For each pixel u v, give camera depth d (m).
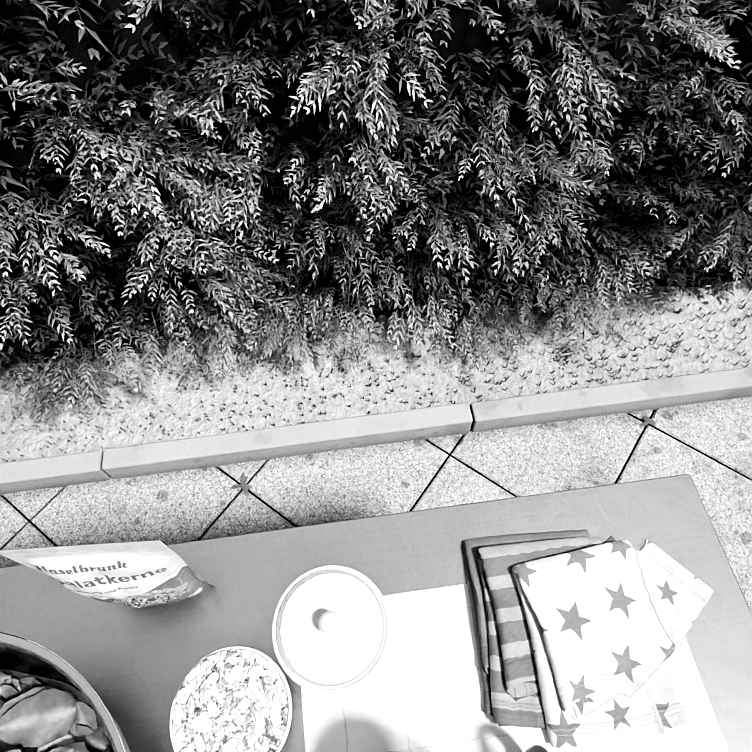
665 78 1.214
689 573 0.624
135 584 0.527
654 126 1.262
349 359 1.728
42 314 1.514
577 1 1.015
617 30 1.123
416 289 1.684
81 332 1.641
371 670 0.531
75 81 1.070
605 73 1.163
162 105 1.057
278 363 1.727
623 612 0.590
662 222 1.534
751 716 0.557
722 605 0.609
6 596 0.631
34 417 1.594
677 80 1.213
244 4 0.985
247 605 0.620
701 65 1.229
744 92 1.134
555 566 0.601
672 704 0.560
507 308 1.689
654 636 0.587
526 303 1.783
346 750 0.550
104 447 1.601
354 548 0.648
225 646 0.600
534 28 1.065
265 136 1.173
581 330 1.747
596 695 0.555
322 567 0.579
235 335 1.784
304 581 0.569
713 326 1.757
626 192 1.507
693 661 0.582
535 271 1.648
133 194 1.124
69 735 0.505
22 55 0.979
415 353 1.733
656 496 0.670
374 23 0.895
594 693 0.555
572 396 1.562
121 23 0.974
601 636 0.575
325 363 1.723
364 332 1.777
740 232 1.529
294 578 0.633
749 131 1.301
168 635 0.607
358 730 0.558
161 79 1.123
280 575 0.635
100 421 1.643
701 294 1.820
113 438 1.614
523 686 0.564
